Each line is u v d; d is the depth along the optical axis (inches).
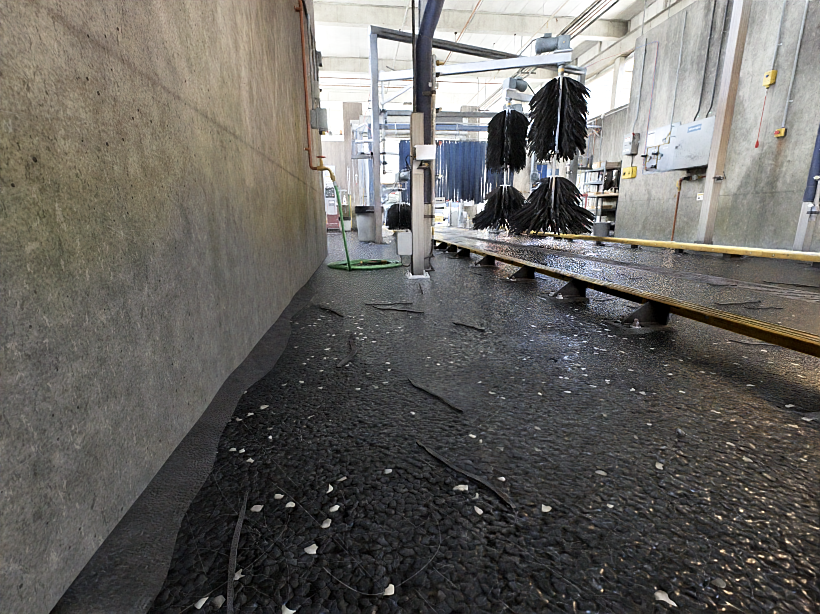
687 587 16.38
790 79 154.04
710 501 21.27
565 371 39.21
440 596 16.11
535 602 15.81
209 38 34.69
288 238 70.77
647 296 54.05
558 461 24.87
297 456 25.67
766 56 162.57
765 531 19.23
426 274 100.21
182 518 20.43
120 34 21.18
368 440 27.43
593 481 22.97
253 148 48.48
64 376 16.23
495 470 24.05
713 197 164.79
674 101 206.77
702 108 193.18
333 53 446.35
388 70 467.22
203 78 32.90
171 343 25.50
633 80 239.51
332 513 20.69
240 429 29.03
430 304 69.82
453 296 76.61
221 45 37.88
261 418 30.60
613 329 52.94
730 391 34.42
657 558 17.78
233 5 42.40
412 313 63.44
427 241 112.39
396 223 281.28
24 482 14.13
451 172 315.52
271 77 61.29
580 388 35.32
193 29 31.19
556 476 23.44
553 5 349.20
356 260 135.94
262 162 52.96
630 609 15.50
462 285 88.74
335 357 43.80
